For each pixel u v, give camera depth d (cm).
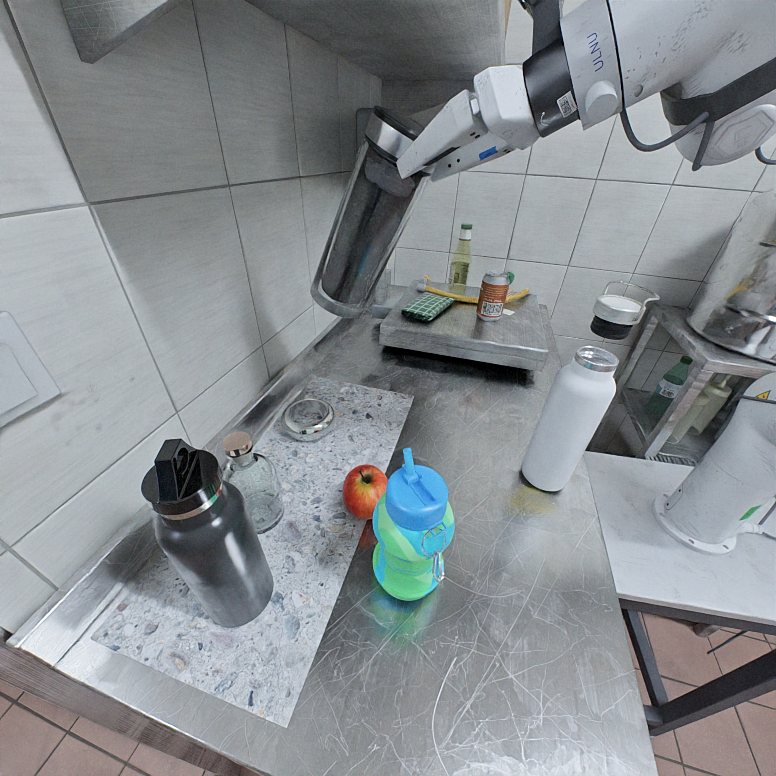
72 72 27.4
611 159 94.8
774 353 77.6
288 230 62.2
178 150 38.1
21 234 26.5
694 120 23.7
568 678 34.0
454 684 33.4
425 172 33.2
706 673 104.4
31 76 25.1
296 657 34.6
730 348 83.8
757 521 61.0
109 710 42.8
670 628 114.7
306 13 45.7
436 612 38.7
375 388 74.0
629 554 55.2
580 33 22.0
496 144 32.7
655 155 91.7
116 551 37.7
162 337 40.9
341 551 44.0
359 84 78.0
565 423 45.0
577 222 105.5
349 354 85.9
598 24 21.4
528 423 66.4
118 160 32.3
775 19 18.9
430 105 89.6
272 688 32.5
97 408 35.0
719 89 22.1
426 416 67.1
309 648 35.3
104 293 33.5
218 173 44.3
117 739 88.2
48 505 32.0
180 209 39.9
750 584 51.6
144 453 41.5
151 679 32.7
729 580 52.1
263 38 47.0
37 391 28.8
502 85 23.4
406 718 31.2
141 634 35.6
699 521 54.9
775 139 83.4
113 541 37.9
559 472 49.6
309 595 39.5
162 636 35.6
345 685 33.0
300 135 60.0
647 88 23.0
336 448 59.0
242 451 38.7
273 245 58.7
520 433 64.0
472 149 33.9
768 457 46.5
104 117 30.4
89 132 29.5
